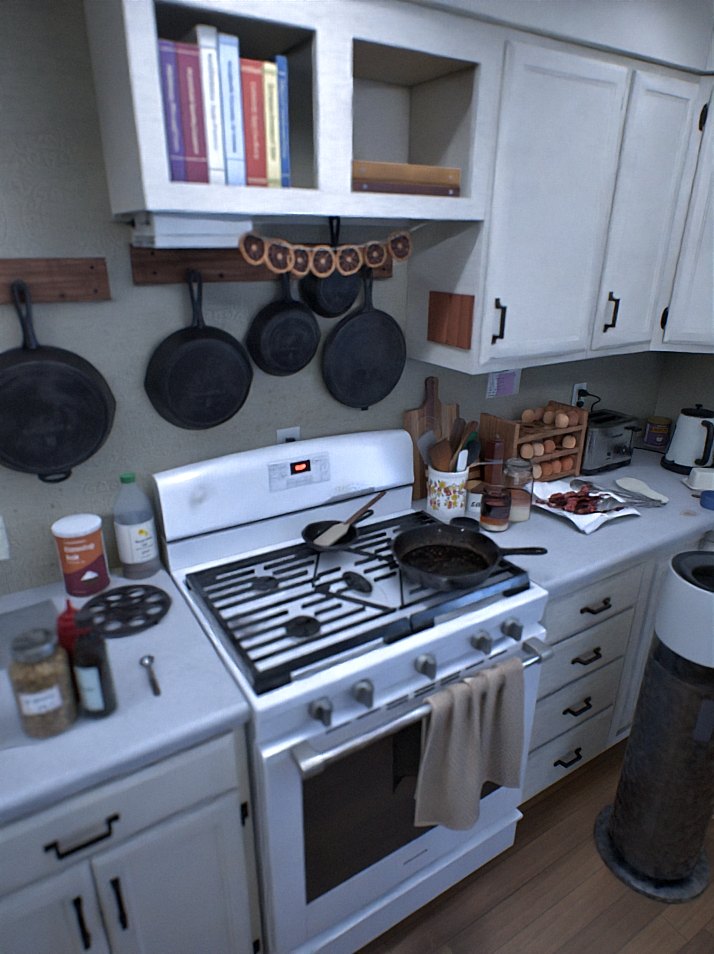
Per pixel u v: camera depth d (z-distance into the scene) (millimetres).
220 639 1288
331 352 1616
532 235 1500
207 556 1556
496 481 1945
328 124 1156
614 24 1410
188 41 1070
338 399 1698
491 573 1462
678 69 1606
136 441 1461
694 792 1543
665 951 1539
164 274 1355
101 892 1061
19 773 943
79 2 1137
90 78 1184
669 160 1676
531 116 1382
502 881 1704
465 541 1564
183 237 1124
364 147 1520
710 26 1578
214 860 1188
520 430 2028
